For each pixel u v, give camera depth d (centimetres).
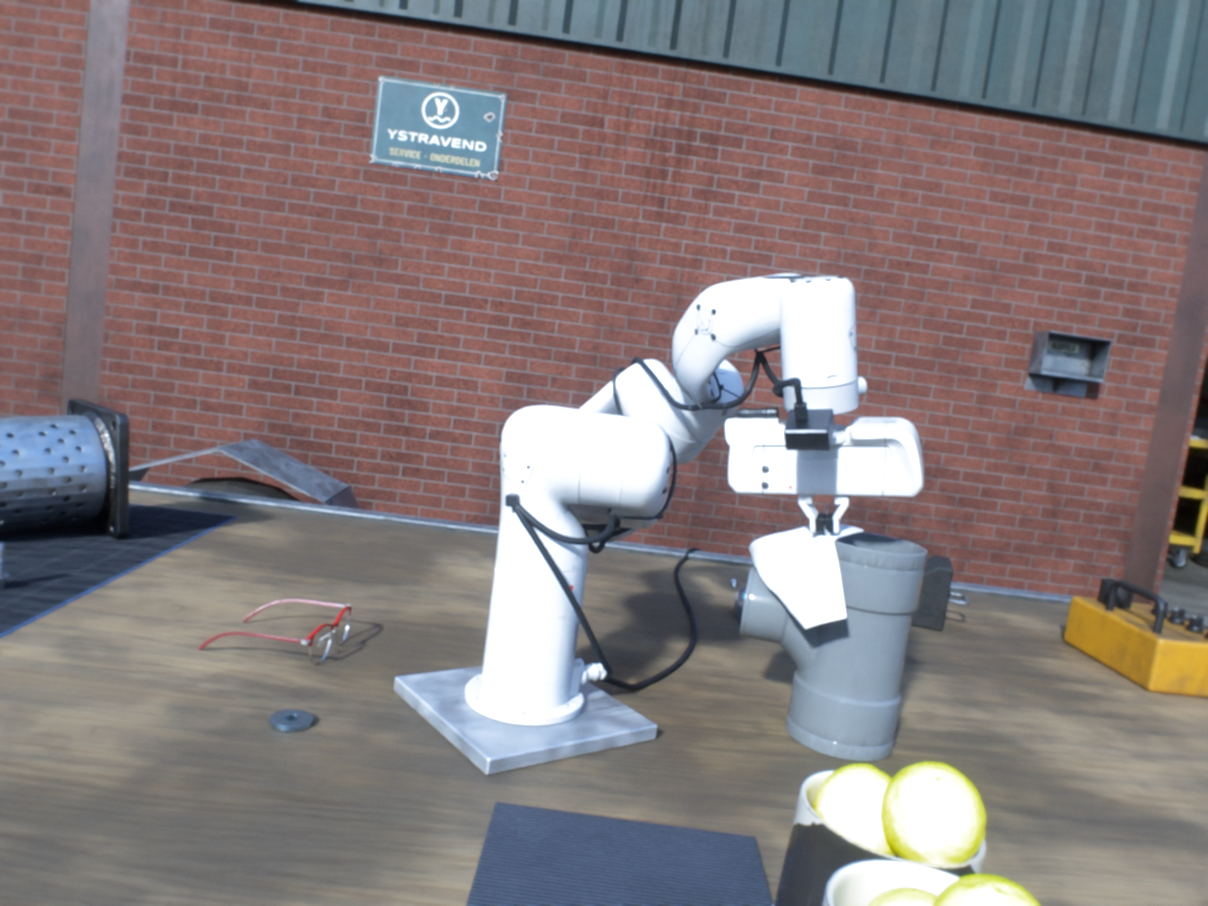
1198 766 104.1
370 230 414.0
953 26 413.5
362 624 115.7
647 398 114.2
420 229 414.9
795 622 95.7
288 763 77.2
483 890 62.4
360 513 177.2
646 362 116.0
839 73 413.9
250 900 58.4
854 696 93.1
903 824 51.2
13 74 399.4
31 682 85.7
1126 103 417.7
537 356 424.0
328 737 83.1
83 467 133.9
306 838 66.4
